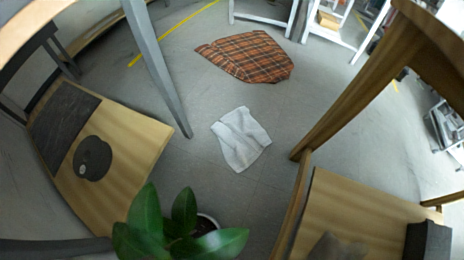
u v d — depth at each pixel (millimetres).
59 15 858
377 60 229
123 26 1652
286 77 1068
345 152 820
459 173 651
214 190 725
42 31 326
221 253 236
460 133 726
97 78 1115
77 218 436
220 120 904
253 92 1008
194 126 883
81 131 605
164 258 188
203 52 1204
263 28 1463
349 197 496
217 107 946
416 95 1184
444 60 117
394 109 1019
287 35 1343
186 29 1439
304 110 953
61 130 602
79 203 445
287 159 801
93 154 486
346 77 1151
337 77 1137
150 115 916
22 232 137
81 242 270
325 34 1147
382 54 211
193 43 1290
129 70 1135
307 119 921
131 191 495
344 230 438
